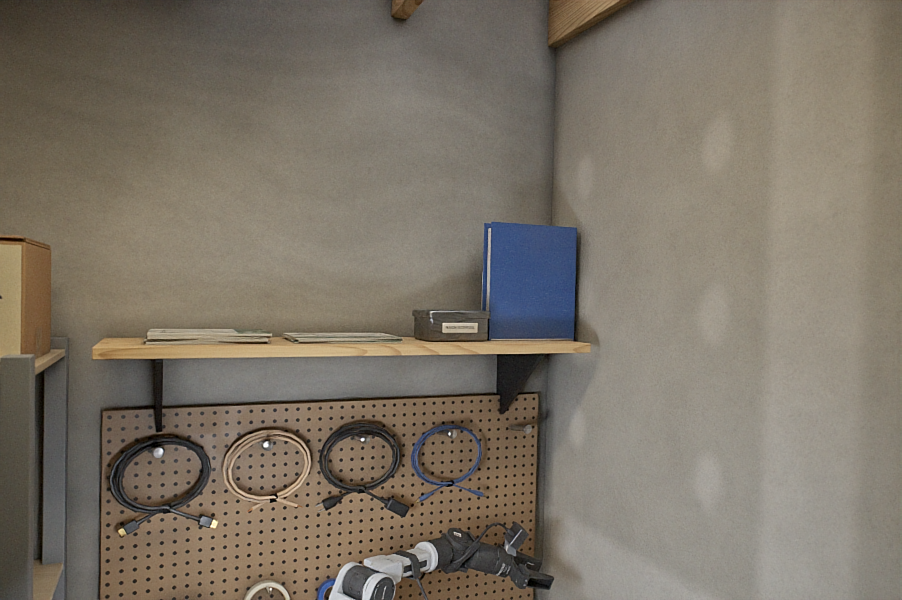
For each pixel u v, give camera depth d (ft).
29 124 4.131
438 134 5.166
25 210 4.136
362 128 4.935
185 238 4.492
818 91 3.305
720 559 3.847
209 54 4.517
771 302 3.546
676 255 4.209
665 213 4.307
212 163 4.544
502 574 4.680
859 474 3.086
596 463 4.958
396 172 5.045
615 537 4.739
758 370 3.618
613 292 4.796
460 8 5.206
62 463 4.142
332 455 4.845
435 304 5.197
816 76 3.316
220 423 4.542
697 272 4.041
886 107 2.992
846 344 3.153
